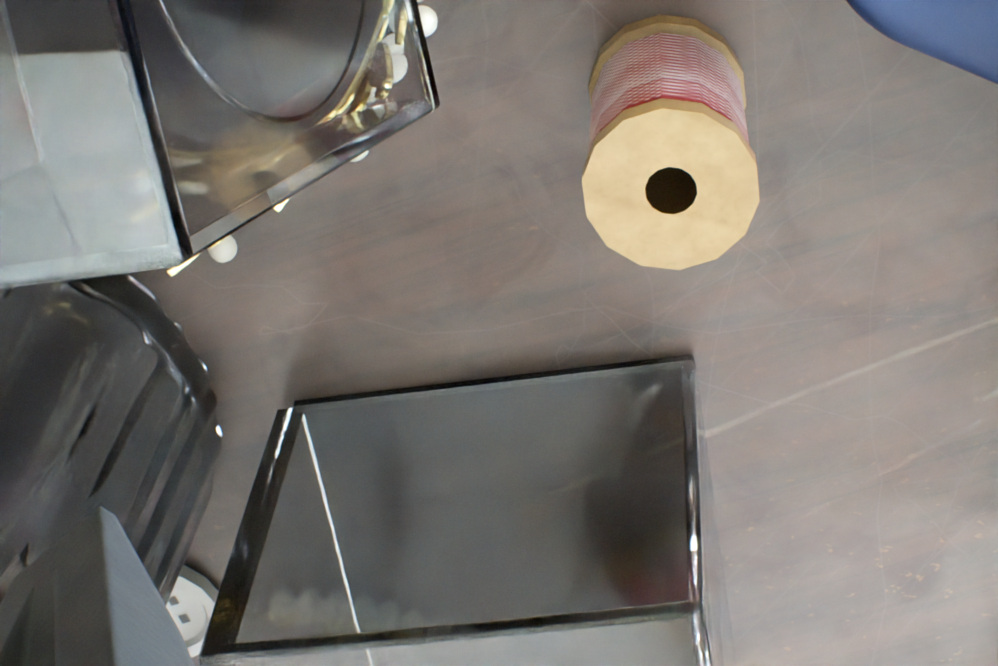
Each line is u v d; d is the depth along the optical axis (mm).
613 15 300
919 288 322
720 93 277
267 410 344
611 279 325
